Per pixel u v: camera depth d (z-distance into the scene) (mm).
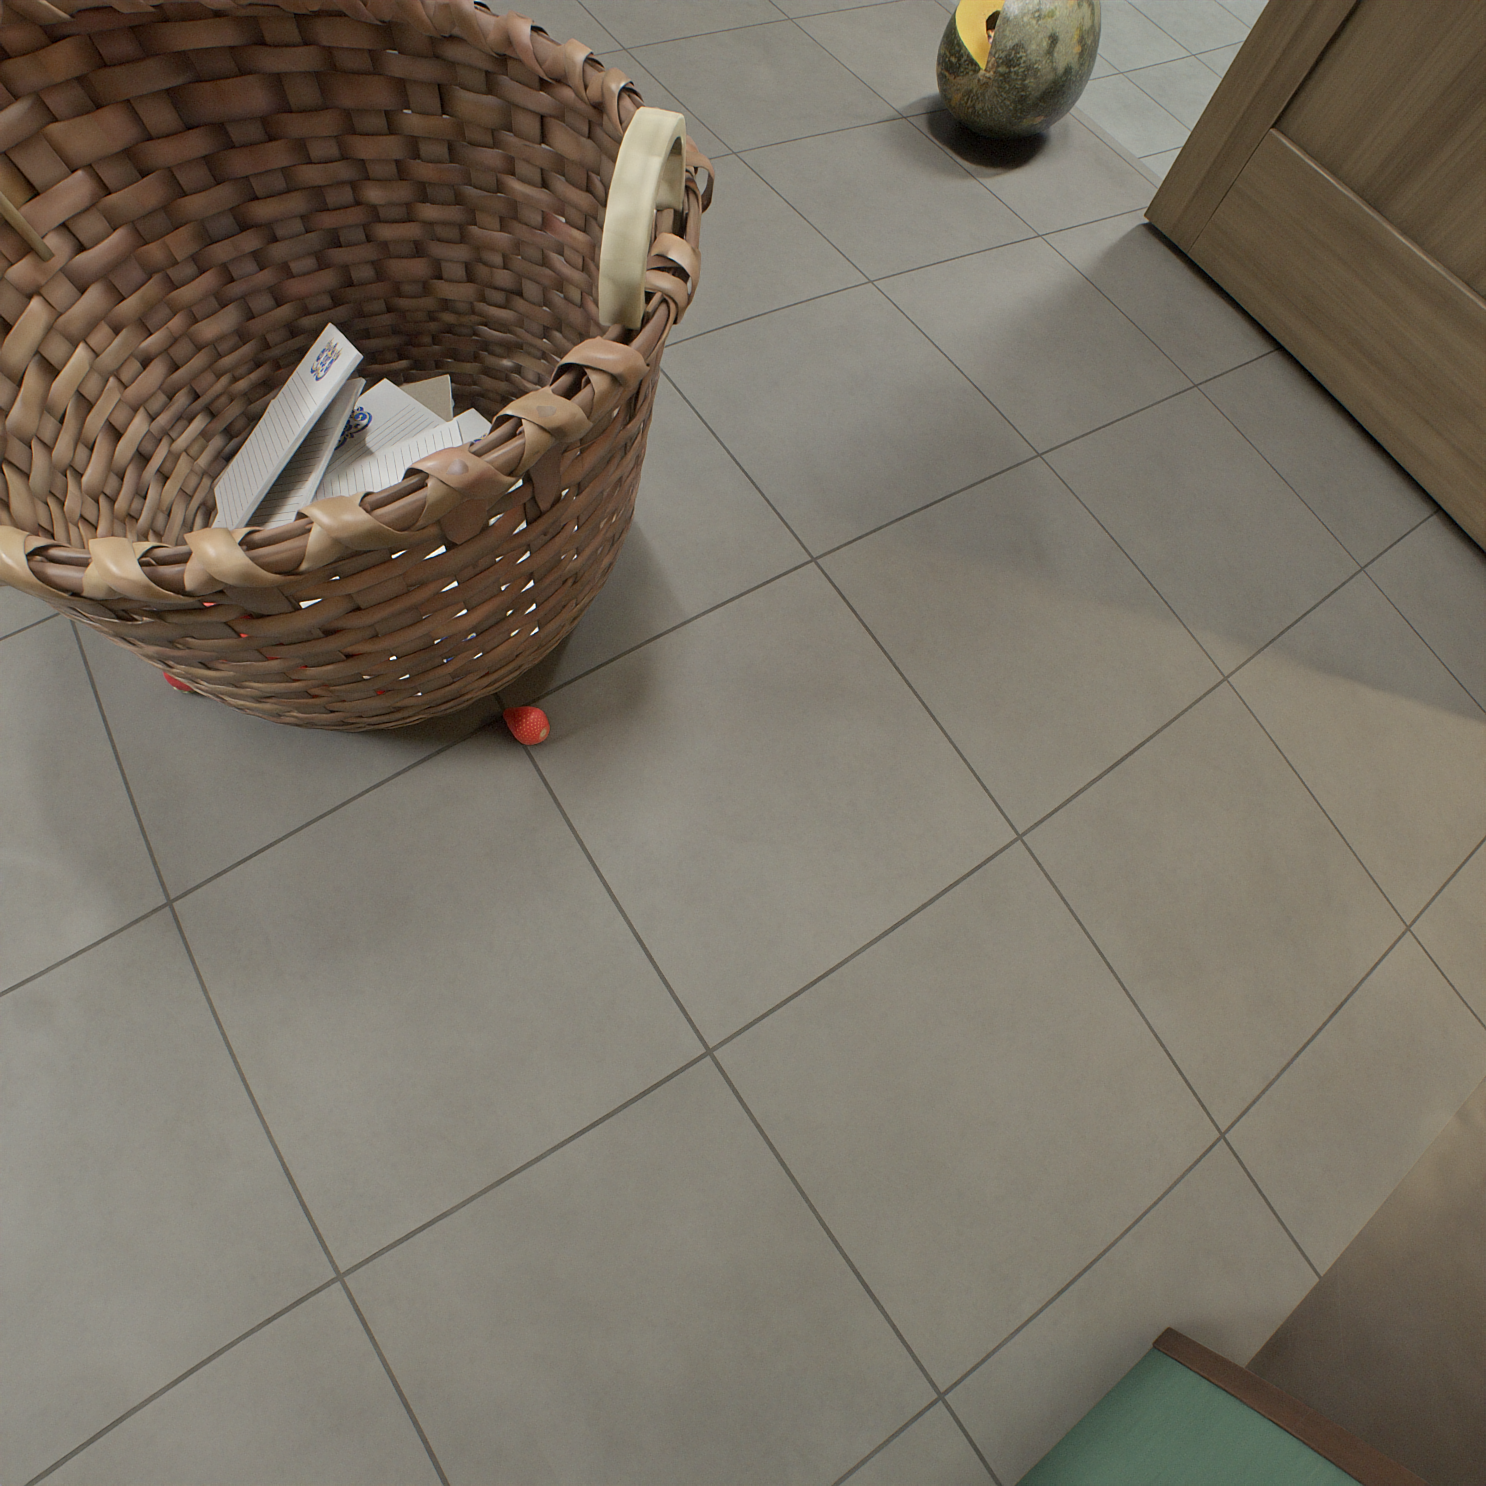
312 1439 421
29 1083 467
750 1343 472
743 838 596
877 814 615
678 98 945
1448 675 756
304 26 448
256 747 571
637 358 334
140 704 570
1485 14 649
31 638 576
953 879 604
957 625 686
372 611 362
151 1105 473
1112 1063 568
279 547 283
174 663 391
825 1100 536
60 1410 411
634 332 353
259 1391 426
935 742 643
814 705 641
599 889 569
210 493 606
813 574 685
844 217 884
